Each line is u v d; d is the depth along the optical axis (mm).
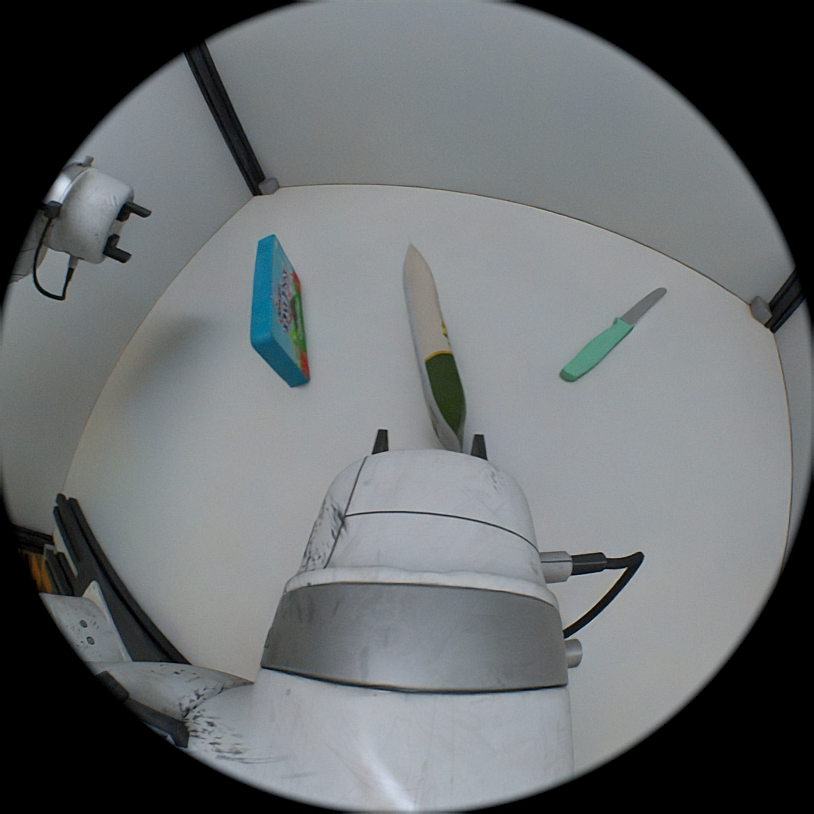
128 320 365
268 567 218
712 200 183
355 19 159
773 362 206
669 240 275
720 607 131
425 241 344
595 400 236
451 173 362
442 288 307
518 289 295
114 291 321
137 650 144
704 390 219
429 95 257
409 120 301
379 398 266
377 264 337
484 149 307
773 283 185
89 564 183
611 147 220
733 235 195
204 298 373
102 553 228
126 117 174
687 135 140
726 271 242
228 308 351
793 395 170
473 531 74
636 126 176
